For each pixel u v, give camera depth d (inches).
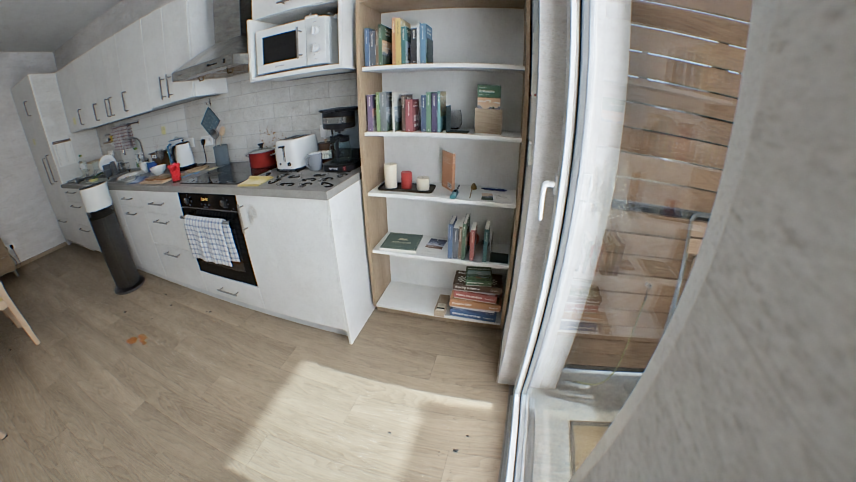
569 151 34.37
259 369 60.60
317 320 69.30
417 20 57.60
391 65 53.93
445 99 59.54
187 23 56.76
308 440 46.68
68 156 90.81
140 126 91.52
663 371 4.46
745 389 2.45
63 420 38.29
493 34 55.41
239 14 56.30
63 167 89.44
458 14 55.18
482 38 56.33
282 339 69.80
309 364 63.36
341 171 64.45
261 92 73.84
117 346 59.50
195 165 84.48
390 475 41.84
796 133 2.05
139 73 66.53
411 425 50.87
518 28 53.59
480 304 71.45
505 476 39.02
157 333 66.29
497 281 72.49
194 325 71.06
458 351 67.91
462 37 57.20
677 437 3.48
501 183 68.60
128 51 64.22
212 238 63.88
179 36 58.59
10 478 26.46
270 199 58.33
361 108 58.20
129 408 44.93
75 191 87.18
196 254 68.64
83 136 95.93
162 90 66.89
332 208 56.30
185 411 47.59
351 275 66.82
